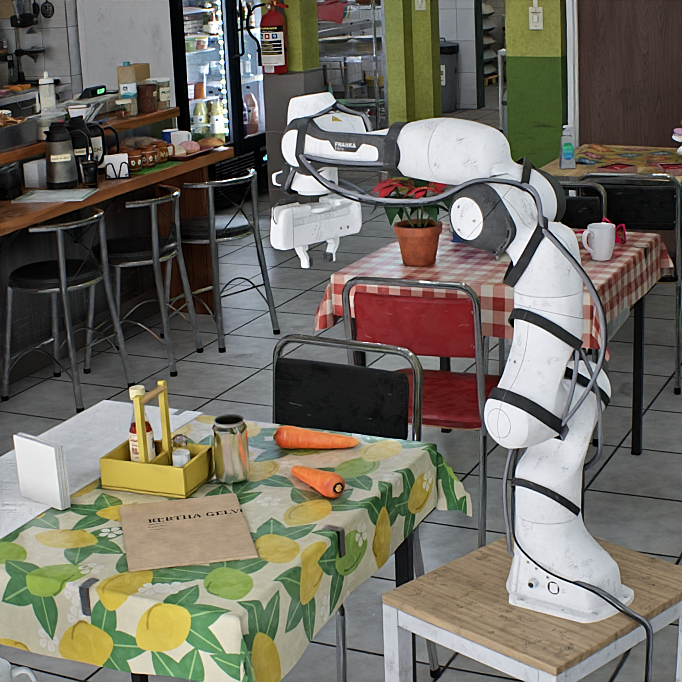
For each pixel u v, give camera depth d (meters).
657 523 4.206
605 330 2.193
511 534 2.642
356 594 3.865
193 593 2.247
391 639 2.442
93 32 8.549
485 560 2.541
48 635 2.349
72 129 5.729
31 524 2.536
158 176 5.951
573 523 2.353
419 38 9.238
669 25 7.029
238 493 2.638
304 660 3.526
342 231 2.686
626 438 4.898
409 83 9.274
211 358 6.030
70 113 6.074
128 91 6.426
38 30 8.432
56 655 2.353
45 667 3.535
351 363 3.932
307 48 7.937
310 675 3.453
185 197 6.570
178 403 5.483
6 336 5.522
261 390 5.587
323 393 3.280
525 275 2.237
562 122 7.352
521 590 2.384
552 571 2.333
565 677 2.182
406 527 2.726
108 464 2.663
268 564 2.339
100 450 2.883
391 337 3.864
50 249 5.958
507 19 7.309
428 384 4.121
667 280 5.238
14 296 5.767
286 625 2.289
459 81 13.320
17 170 5.547
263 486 2.665
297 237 2.613
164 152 6.094
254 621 2.200
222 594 2.240
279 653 2.270
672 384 5.425
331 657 3.535
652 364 5.674
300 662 3.518
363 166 2.379
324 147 2.429
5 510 2.599
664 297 6.636
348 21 12.324
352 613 3.759
